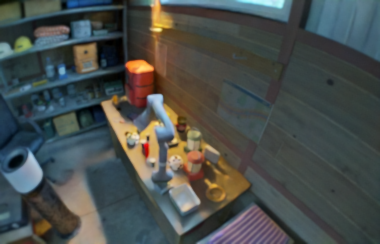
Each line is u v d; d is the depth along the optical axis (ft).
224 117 3.789
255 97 2.993
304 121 2.384
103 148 7.380
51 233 3.972
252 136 3.297
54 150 6.739
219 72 3.546
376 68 1.354
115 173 6.424
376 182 1.583
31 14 3.992
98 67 7.415
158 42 5.168
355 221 1.873
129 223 4.934
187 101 4.806
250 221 2.985
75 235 4.139
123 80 9.318
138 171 3.570
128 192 5.854
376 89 1.426
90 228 4.506
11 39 4.597
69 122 7.096
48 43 5.016
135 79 4.912
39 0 3.907
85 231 4.383
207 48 3.492
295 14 1.961
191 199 3.179
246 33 2.736
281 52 2.350
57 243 3.793
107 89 7.845
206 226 4.659
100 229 4.564
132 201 5.594
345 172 1.977
